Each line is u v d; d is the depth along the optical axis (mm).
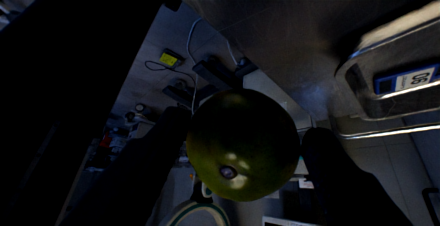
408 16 114
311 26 141
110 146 3537
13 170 255
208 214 1652
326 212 71
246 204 1396
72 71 350
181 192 2123
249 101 91
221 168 87
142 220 57
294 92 239
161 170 72
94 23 413
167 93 1550
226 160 84
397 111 205
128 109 2524
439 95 179
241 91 100
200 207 1119
